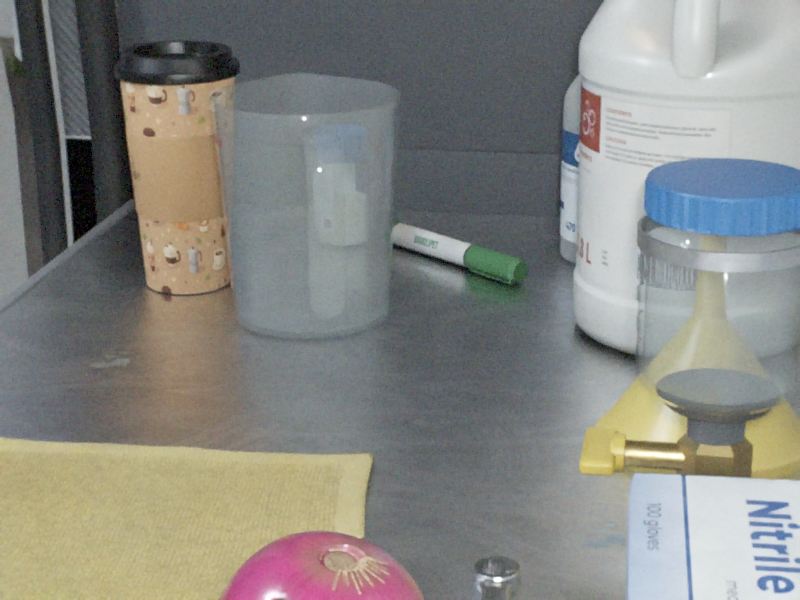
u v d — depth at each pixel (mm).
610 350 1021
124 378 985
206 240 1119
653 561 623
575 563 760
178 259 1119
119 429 912
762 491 679
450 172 1351
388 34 1313
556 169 1334
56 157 1402
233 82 1106
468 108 1327
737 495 675
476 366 997
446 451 880
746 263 691
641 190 972
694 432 750
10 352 1028
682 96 942
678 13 929
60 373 993
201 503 815
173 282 1127
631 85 956
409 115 1339
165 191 1101
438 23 1301
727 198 687
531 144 1330
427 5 1297
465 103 1326
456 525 798
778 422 857
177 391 964
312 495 820
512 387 965
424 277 1162
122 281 1160
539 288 1136
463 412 930
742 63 934
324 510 805
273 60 1340
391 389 964
